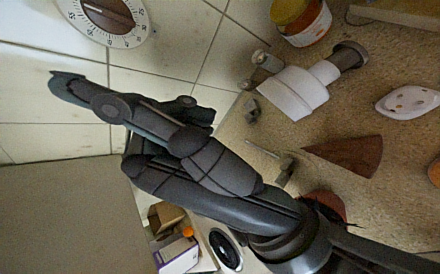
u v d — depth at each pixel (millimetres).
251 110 393
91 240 234
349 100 257
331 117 279
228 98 425
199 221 755
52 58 192
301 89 216
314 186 316
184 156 79
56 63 198
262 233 93
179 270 706
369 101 239
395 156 225
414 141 210
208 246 724
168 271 661
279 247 90
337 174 283
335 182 287
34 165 294
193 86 334
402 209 226
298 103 225
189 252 724
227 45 291
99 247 231
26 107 222
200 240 744
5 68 180
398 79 214
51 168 301
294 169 343
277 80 228
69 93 68
